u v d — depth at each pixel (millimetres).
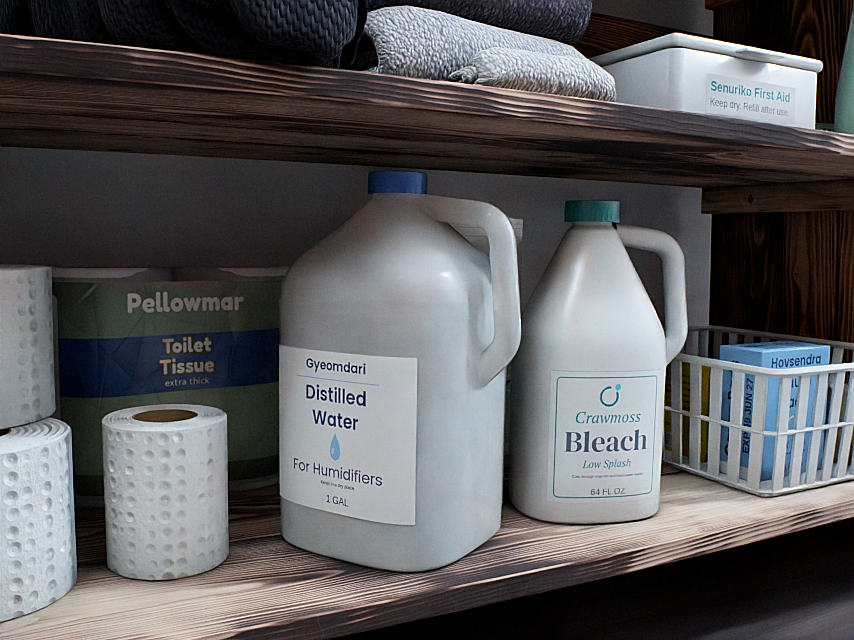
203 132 623
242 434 715
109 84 429
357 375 545
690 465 797
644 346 644
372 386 540
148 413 572
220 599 503
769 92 732
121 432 521
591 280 649
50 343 547
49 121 566
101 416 656
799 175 892
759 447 717
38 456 473
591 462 643
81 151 793
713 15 1107
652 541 615
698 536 631
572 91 586
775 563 864
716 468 766
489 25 627
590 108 560
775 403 759
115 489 528
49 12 454
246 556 574
